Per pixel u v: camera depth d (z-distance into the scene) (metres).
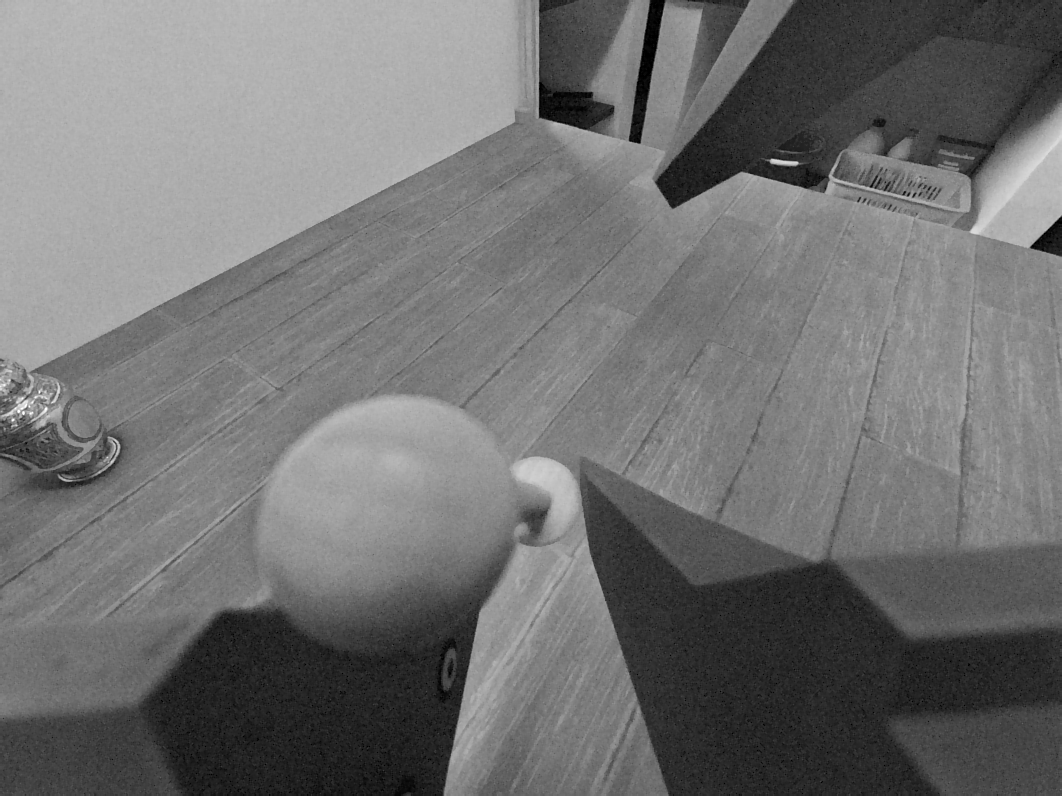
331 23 0.407
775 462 0.298
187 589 0.241
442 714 0.063
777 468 0.295
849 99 1.874
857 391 0.339
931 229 0.494
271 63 0.382
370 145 0.493
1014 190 1.274
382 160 0.515
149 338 0.365
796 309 0.401
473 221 0.491
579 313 0.393
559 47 1.585
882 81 1.783
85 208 0.325
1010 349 0.372
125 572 0.247
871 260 0.453
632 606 0.068
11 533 0.260
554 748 0.200
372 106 0.475
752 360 0.359
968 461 0.301
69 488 0.278
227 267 0.425
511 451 0.301
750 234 0.482
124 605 0.236
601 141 0.636
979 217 1.440
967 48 1.605
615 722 0.207
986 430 0.318
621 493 0.076
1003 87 1.616
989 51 1.581
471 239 0.467
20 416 0.236
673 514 0.065
